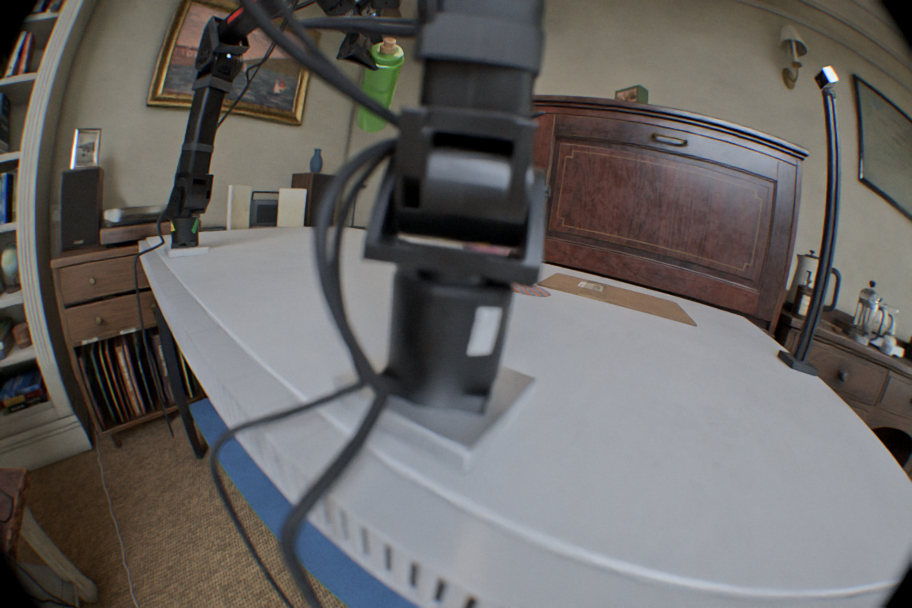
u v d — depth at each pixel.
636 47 0.979
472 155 0.134
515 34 0.099
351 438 0.109
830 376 0.498
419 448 0.132
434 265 0.137
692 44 0.834
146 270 0.439
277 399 0.153
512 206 0.137
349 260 0.558
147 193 0.934
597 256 0.895
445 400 0.142
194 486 0.739
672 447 0.145
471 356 0.138
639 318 0.432
